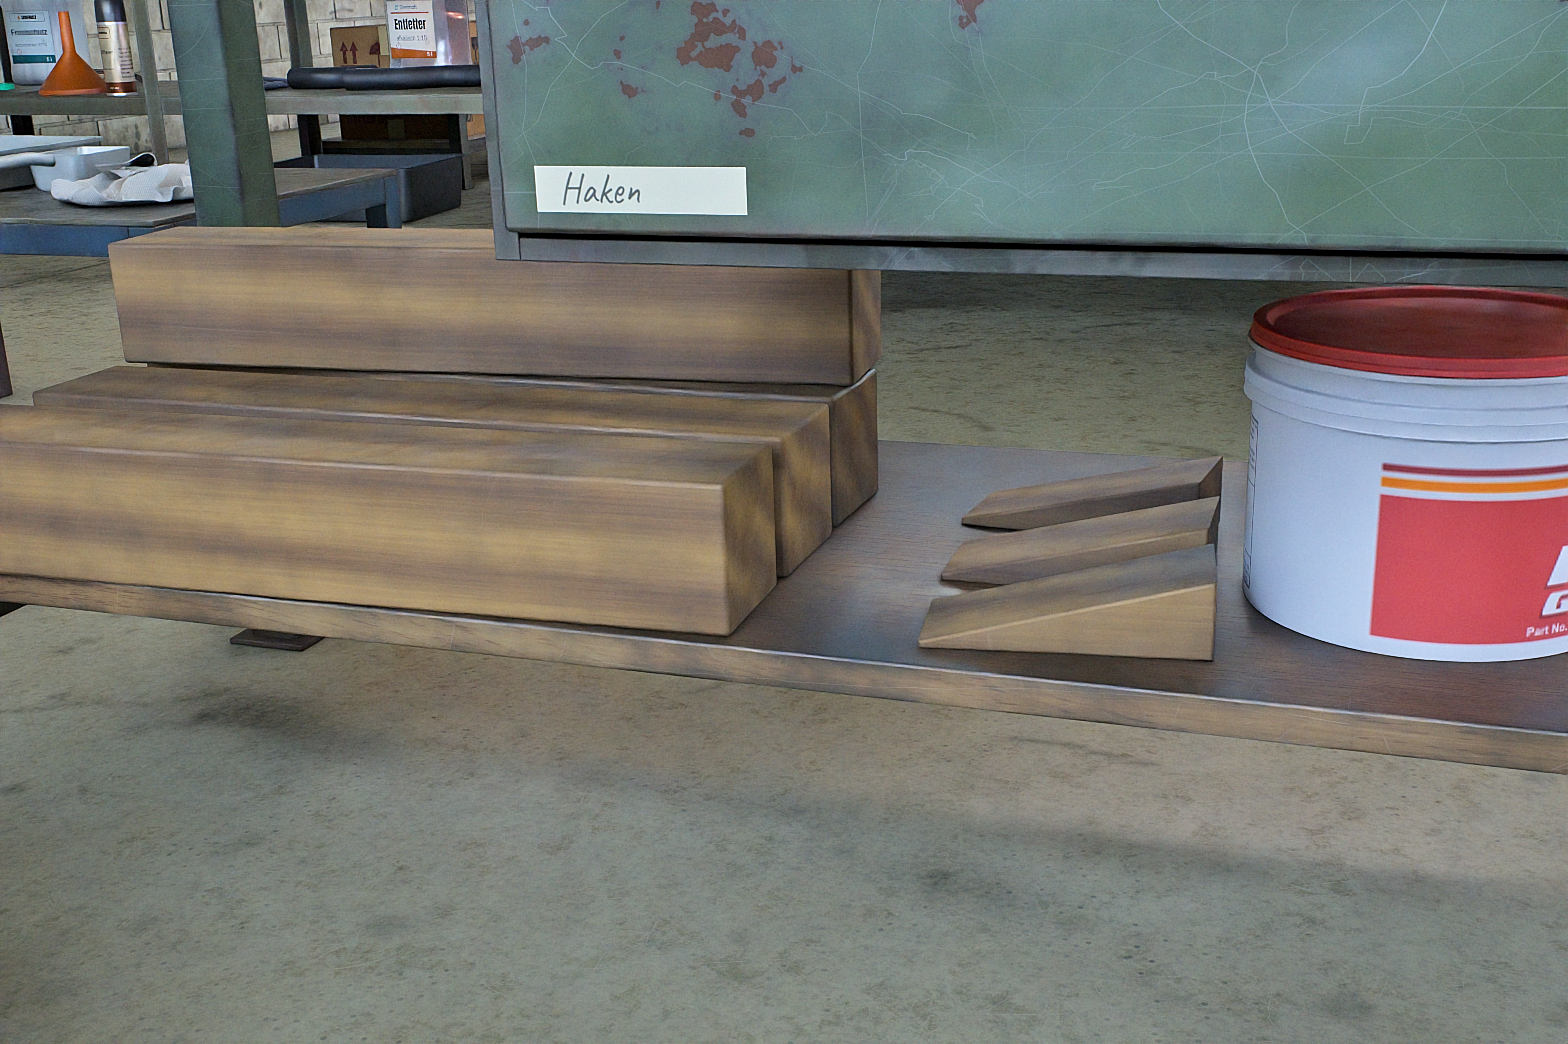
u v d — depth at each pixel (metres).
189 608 0.966
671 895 1.003
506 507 0.881
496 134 0.711
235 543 0.940
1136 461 1.148
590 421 0.969
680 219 0.679
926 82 0.631
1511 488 0.781
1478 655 0.806
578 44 0.671
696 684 1.299
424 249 1.075
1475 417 0.769
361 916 0.992
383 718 1.258
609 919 0.980
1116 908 0.974
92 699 1.309
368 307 1.098
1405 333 0.839
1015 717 1.224
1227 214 0.609
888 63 0.633
